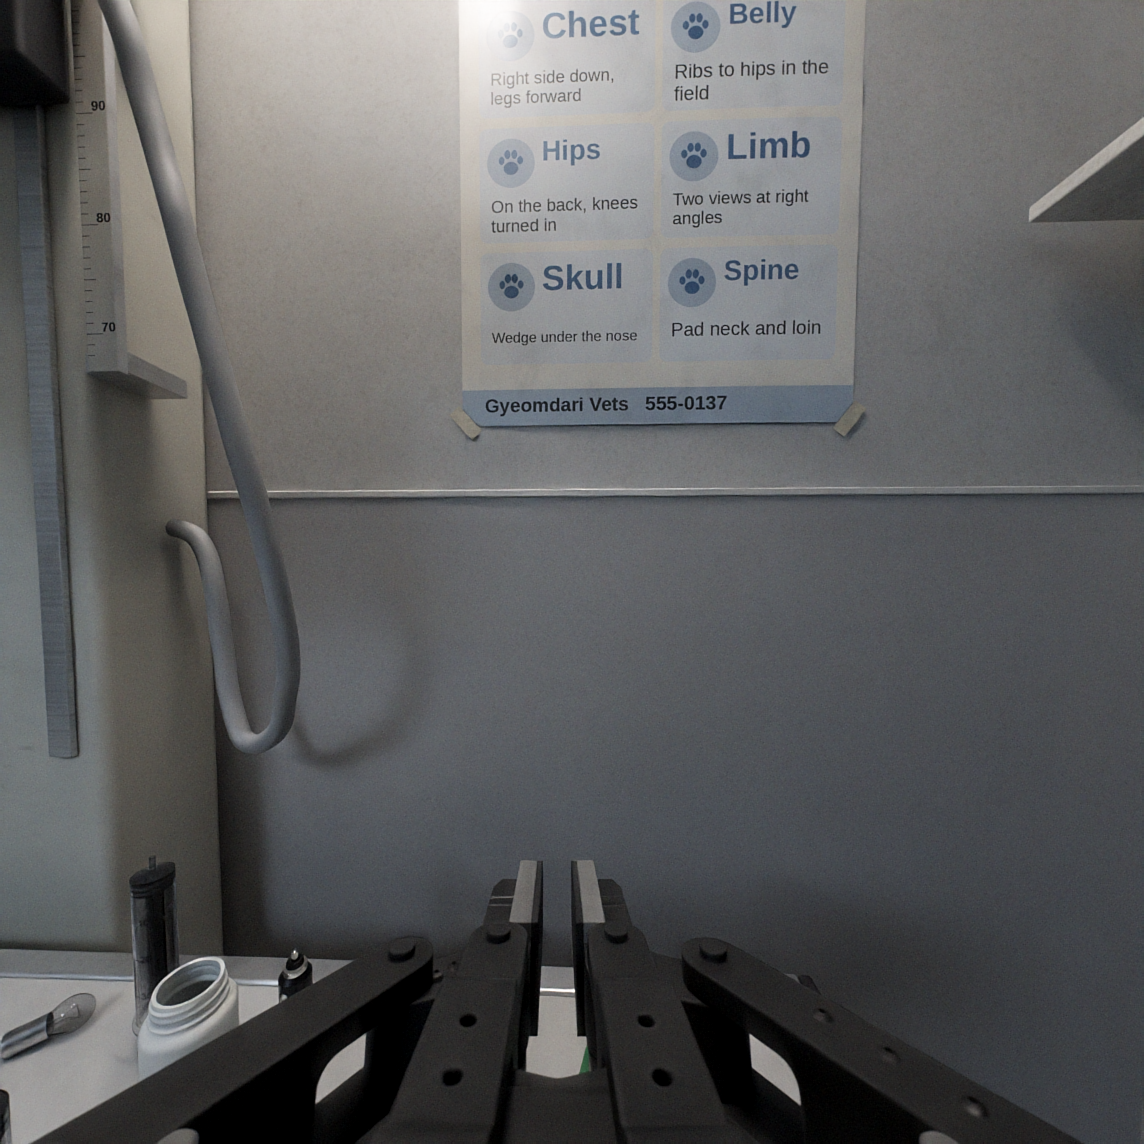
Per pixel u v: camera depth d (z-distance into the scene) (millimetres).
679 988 84
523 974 83
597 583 583
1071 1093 593
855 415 563
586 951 95
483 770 601
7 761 455
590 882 118
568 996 351
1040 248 549
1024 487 555
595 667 589
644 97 554
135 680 482
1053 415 557
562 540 582
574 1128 54
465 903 611
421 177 571
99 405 444
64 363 433
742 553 575
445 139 568
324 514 592
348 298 582
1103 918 581
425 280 577
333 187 576
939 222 551
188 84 547
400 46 564
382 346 583
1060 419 557
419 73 565
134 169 480
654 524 577
